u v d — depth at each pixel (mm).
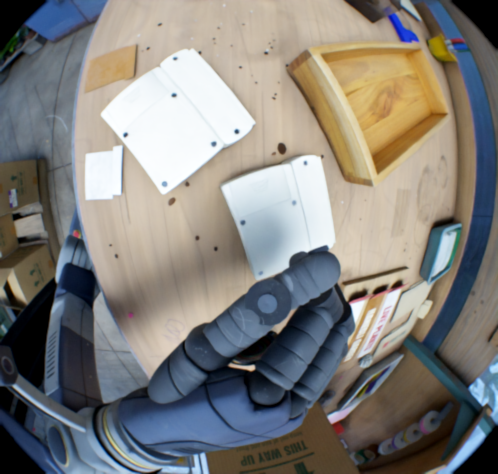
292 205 180
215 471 159
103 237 171
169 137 136
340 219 231
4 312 611
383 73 162
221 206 192
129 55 110
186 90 125
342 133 160
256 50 141
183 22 109
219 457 192
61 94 567
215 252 206
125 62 114
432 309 402
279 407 52
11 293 526
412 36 124
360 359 398
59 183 778
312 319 68
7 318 633
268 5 114
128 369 1349
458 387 187
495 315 169
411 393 373
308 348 63
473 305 266
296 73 146
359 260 264
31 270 582
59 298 163
